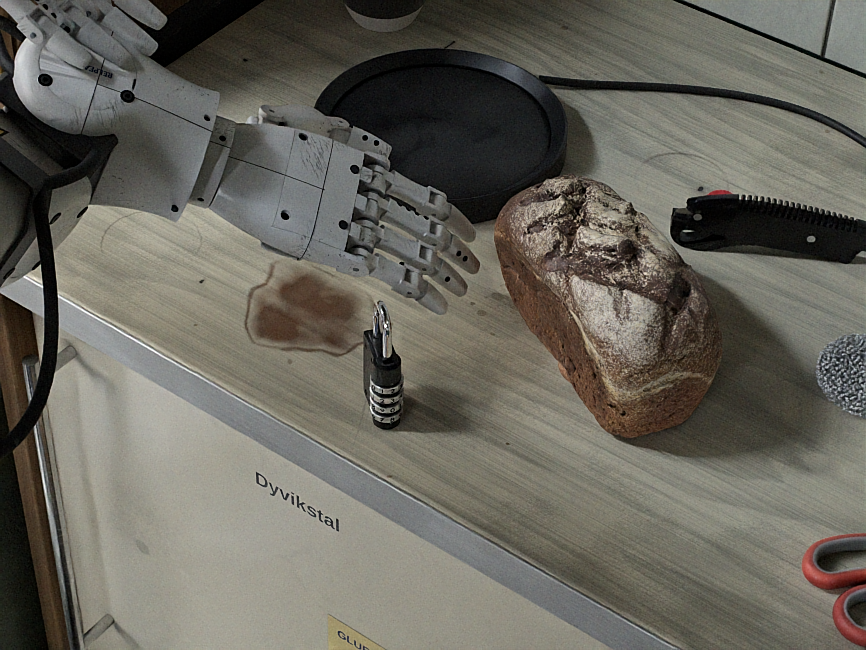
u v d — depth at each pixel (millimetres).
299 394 1182
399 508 1137
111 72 1063
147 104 1064
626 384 1110
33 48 1052
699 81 1434
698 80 1435
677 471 1142
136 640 1553
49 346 964
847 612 1053
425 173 1320
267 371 1196
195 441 1320
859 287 1268
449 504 1119
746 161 1364
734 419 1175
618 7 1504
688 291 1135
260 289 1252
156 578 1471
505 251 1197
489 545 1101
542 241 1144
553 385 1193
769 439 1164
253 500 1316
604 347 1108
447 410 1175
